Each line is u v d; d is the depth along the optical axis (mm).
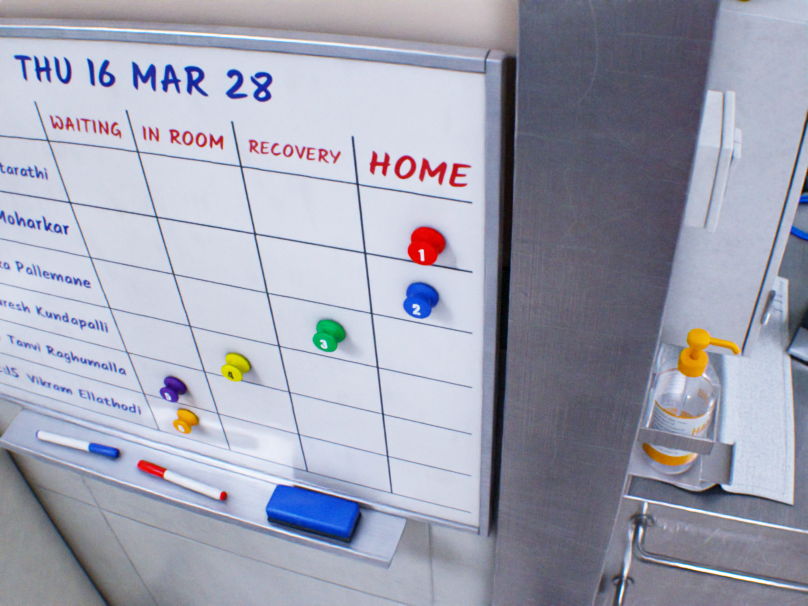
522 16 536
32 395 1181
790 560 1183
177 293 897
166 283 892
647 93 543
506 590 1047
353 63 633
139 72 706
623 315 679
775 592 1250
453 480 960
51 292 981
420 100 637
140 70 704
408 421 912
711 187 648
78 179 827
